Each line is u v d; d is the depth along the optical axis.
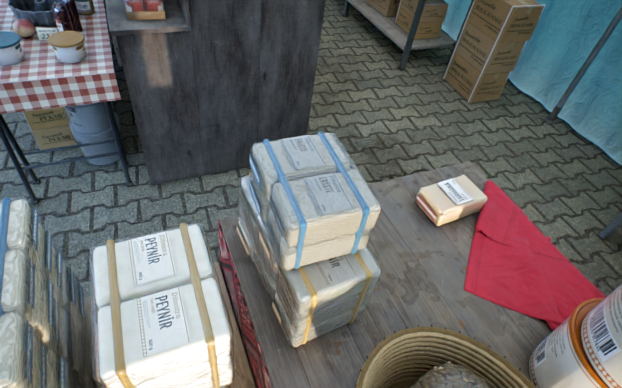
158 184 2.278
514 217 1.095
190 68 1.865
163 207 2.160
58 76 1.651
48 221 2.015
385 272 0.929
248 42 1.888
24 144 2.384
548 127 3.150
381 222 1.037
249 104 2.136
